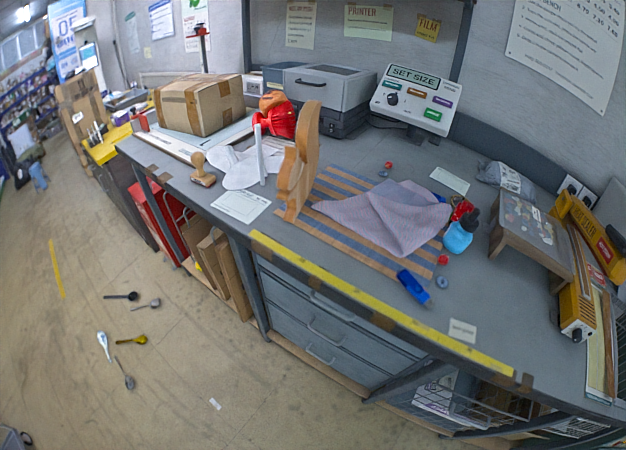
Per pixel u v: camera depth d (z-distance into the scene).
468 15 0.439
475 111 0.668
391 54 0.717
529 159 0.600
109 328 1.017
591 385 0.175
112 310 1.096
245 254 0.605
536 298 0.332
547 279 0.361
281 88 0.785
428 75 0.571
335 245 0.410
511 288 0.352
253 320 1.030
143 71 1.655
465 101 0.670
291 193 0.385
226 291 1.049
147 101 1.420
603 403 0.132
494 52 0.503
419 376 0.459
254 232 0.425
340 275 0.373
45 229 1.460
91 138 0.927
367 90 0.668
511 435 0.534
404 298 0.347
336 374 0.881
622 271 0.163
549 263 0.310
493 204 0.493
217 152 0.593
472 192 0.547
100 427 0.626
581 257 0.317
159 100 0.629
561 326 0.269
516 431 0.371
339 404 0.901
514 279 0.366
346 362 0.742
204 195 0.492
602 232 0.241
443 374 0.390
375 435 0.794
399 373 0.578
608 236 0.215
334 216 0.440
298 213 0.457
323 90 0.597
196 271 1.185
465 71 0.606
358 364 0.694
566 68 0.356
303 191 0.450
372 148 0.656
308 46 0.862
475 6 0.439
